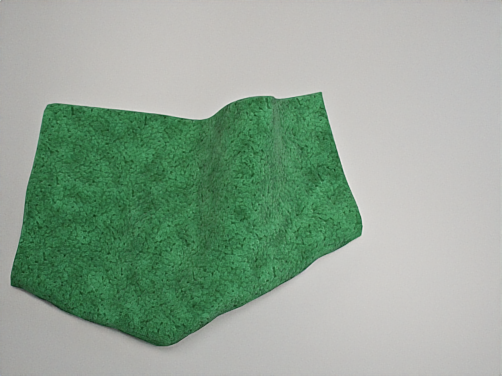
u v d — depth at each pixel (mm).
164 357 339
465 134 360
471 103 363
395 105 362
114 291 333
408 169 357
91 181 346
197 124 355
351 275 347
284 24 370
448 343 341
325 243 337
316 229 338
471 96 364
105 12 370
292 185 342
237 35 368
